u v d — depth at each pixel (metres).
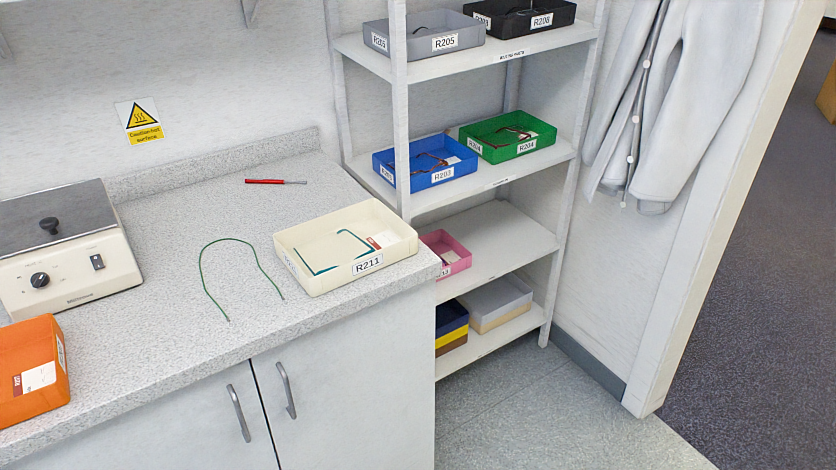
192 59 1.226
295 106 1.414
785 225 2.743
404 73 1.142
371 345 1.147
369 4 1.388
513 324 1.983
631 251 1.642
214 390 0.970
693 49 1.170
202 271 1.079
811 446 1.779
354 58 1.277
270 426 1.099
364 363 1.164
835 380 1.987
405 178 1.287
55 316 0.983
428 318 1.209
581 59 1.562
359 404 1.227
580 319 1.951
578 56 1.567
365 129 1.566
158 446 0.964
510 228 1.877
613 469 1.710
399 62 1.122
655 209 1.424
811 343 2.125
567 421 1.846
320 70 1.403
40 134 1.142
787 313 2.254
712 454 1.753
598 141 1.411
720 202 1.345
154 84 1.209
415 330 1.205
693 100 1.234
